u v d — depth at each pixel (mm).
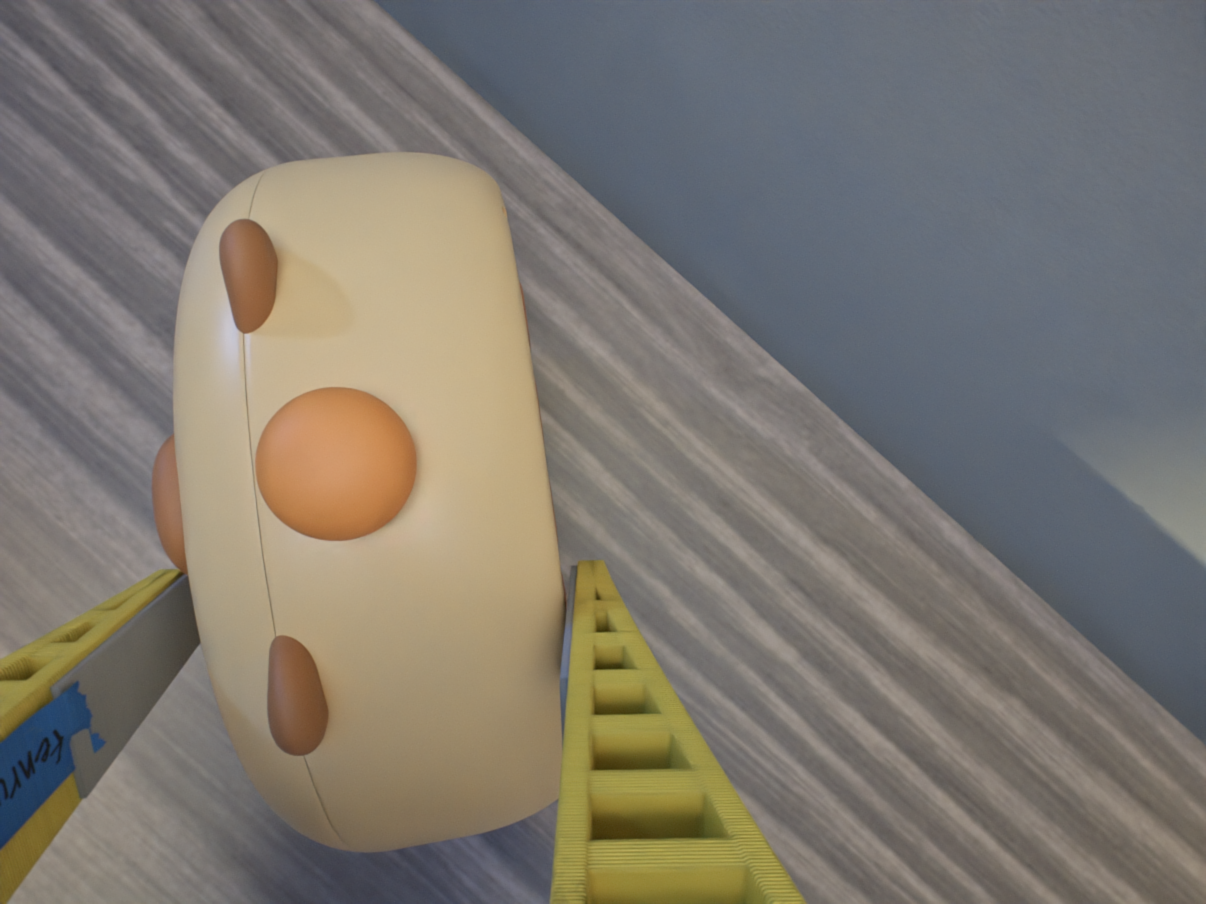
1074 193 233
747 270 406
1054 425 336
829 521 220
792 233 350
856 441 223
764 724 213
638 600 213
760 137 310
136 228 211
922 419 411
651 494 216
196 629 130
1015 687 220
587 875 67
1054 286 269
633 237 223
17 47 213
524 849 204
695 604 214
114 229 211
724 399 221
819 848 210
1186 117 193
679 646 213
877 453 223
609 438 217
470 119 223
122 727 110
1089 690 222
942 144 251
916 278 317
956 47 220
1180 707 494
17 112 211
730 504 218
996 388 343
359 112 220
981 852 214
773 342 456
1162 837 219
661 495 217
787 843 210
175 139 215
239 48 219
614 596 115
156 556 203
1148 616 422
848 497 221
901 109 251
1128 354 272
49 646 106
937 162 259
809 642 216
